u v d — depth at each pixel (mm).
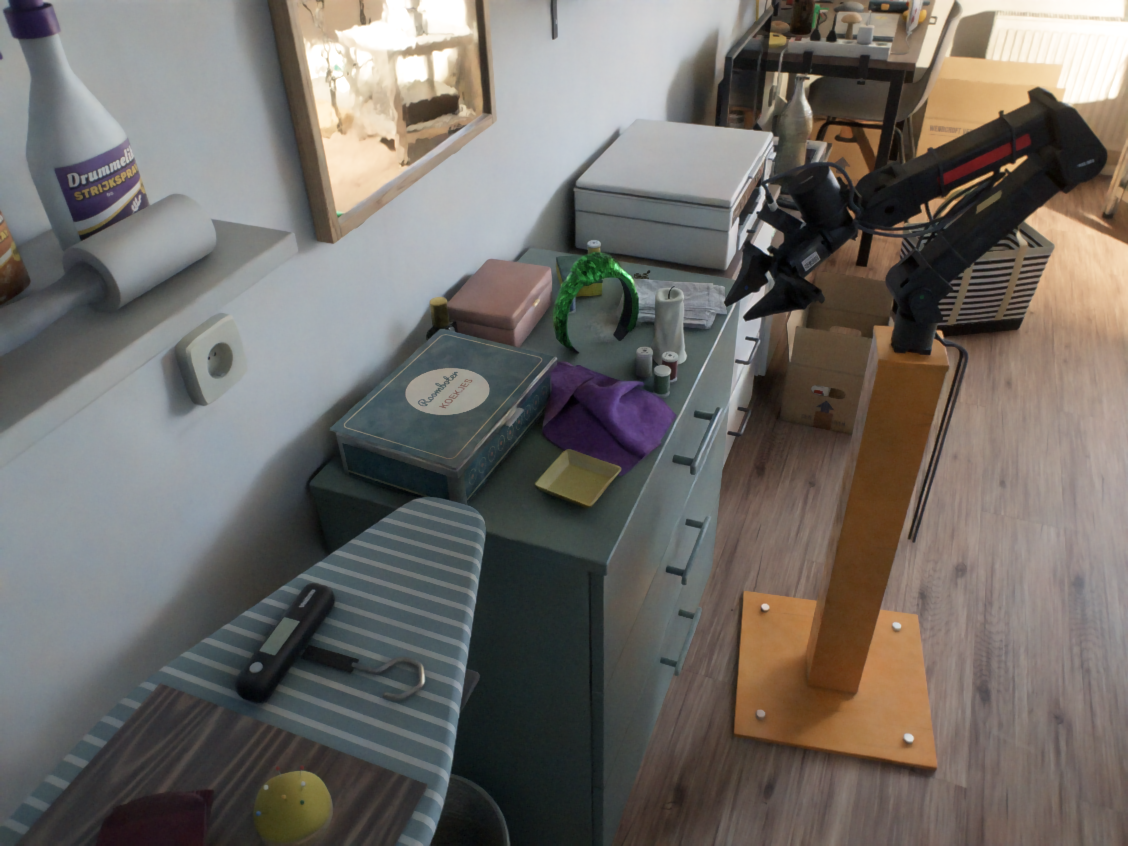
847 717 1793
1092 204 3710
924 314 1319
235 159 971
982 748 1744
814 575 2115
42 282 695
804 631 1968
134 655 983
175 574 1018
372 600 955
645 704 1577
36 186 696
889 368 1376
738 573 2127
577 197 1879
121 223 655
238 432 1070
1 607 812
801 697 1833
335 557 1008
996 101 3499
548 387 1301
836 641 1758
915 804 1656
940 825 1623
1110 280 3198
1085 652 1917
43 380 585
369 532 1038
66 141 679
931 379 1372
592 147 2005
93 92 791
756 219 2055
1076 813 1634
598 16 1876
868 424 1445
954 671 1888
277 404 1129
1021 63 3667
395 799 769
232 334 997
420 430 1159
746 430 2565
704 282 1617
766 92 3904
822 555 2166
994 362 2805
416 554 1008
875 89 3532
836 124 3338
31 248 745
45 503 833
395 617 936
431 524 1046
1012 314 2903
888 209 1242
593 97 1946
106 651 943
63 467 843
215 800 773
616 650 1250
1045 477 2368
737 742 1769
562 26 1713
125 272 635
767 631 1971
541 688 1278
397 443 1138
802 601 2036
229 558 1103
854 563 1627
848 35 3012
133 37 818
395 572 987
